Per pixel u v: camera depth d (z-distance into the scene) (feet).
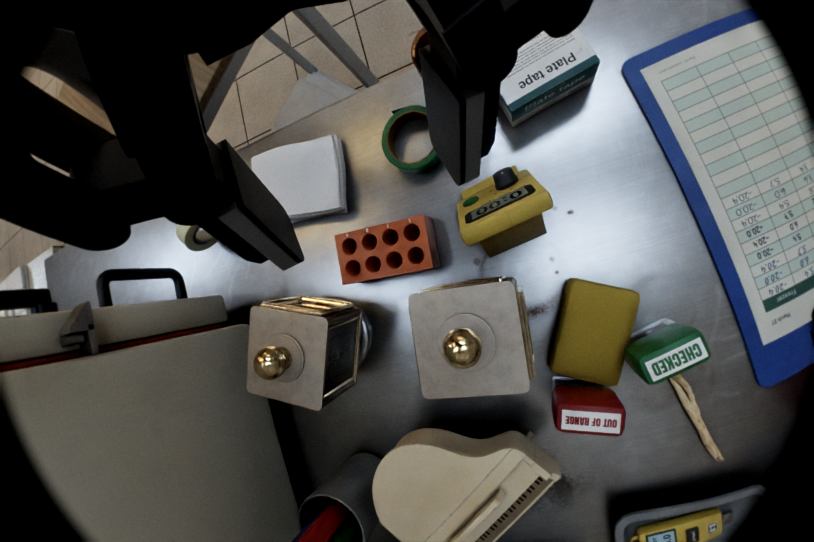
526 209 0.891
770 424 0.908
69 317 0.848
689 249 0.996
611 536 1.046
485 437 1.174
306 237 1.379
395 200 1.271
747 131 0.931
